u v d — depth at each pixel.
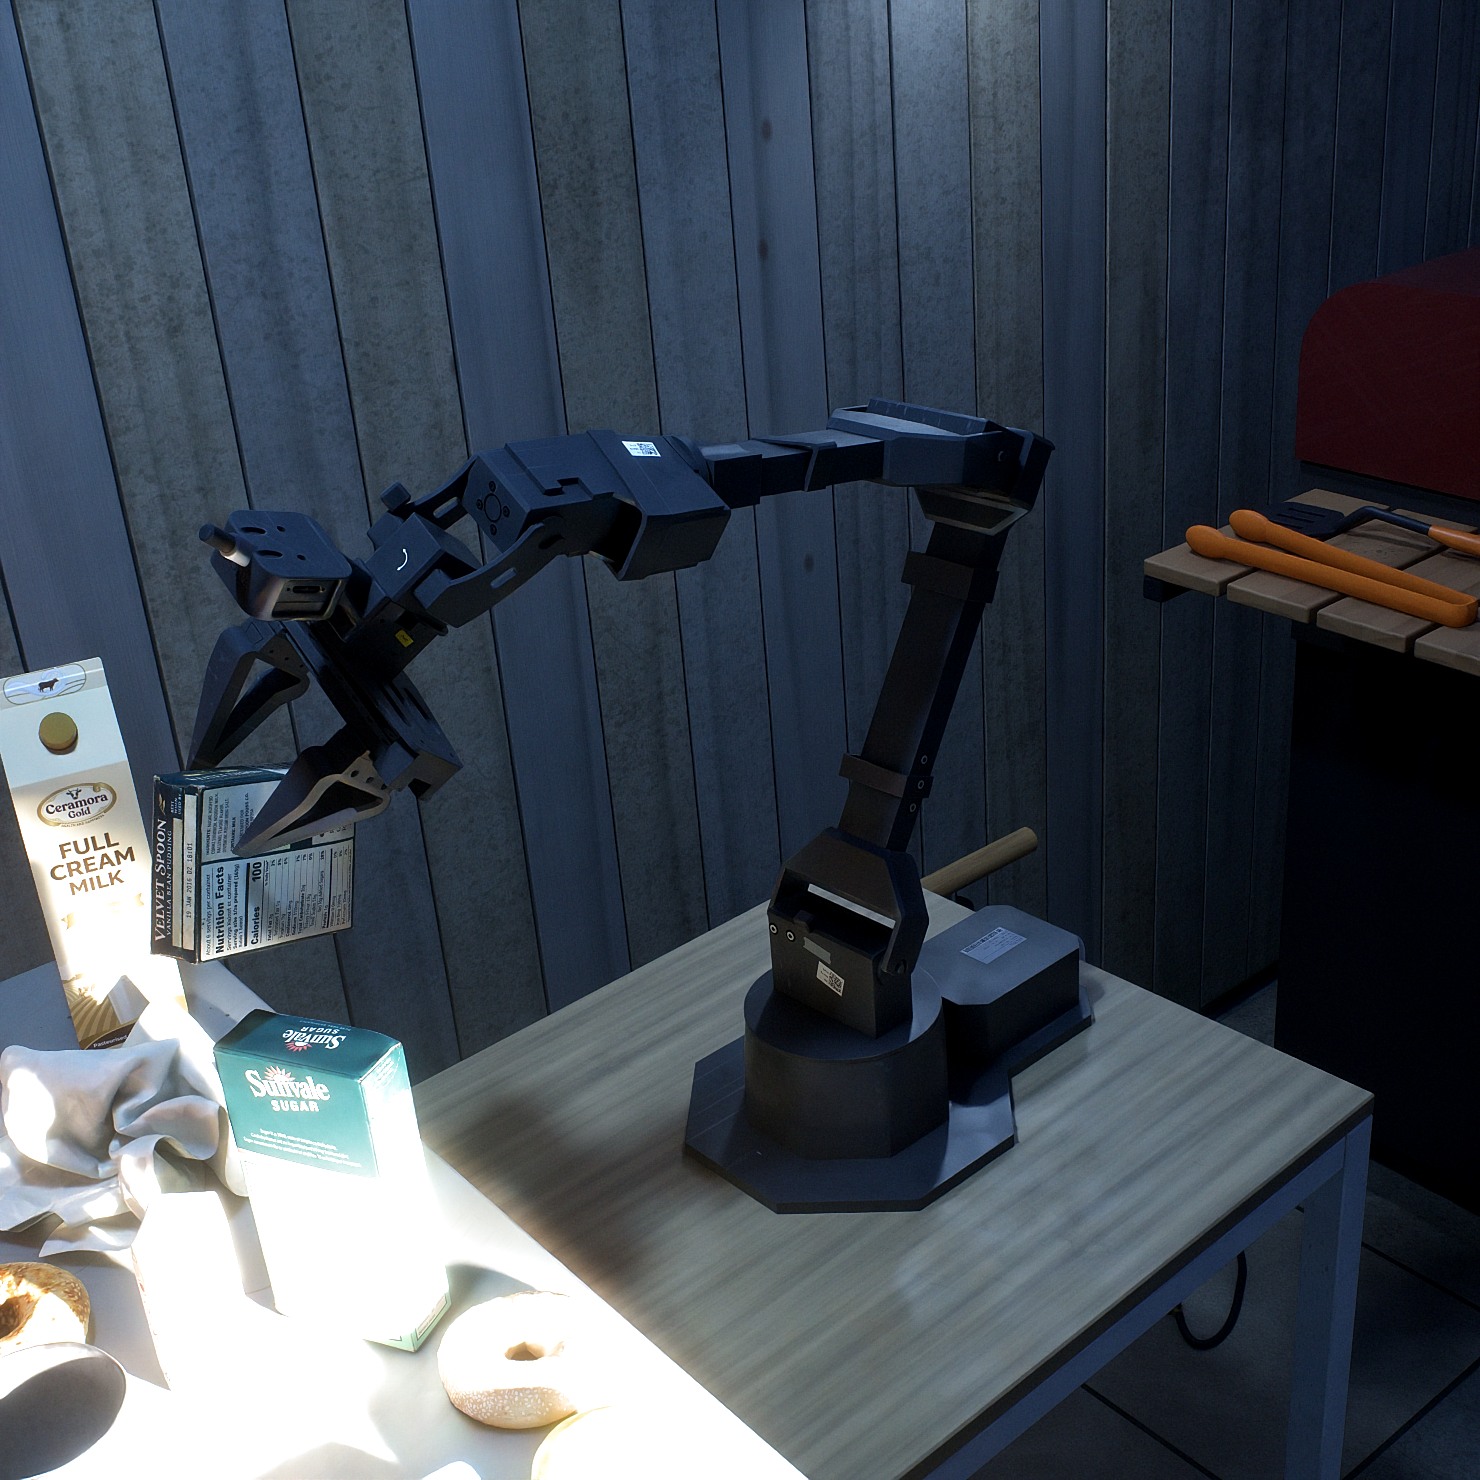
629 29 1.587
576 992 1.871
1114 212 2.024
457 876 1.738
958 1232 1.113
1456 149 2.387
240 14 1.378
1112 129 1.985
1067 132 1.947
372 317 1.518
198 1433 0.955
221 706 0.934
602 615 1.754
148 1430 0.960
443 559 0.881
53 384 1.375
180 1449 0.947
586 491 0.906
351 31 1.436
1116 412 2.123
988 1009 1.228
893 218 1.833
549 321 1.622
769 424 1.813
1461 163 2.403
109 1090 1.114
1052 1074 1.243
